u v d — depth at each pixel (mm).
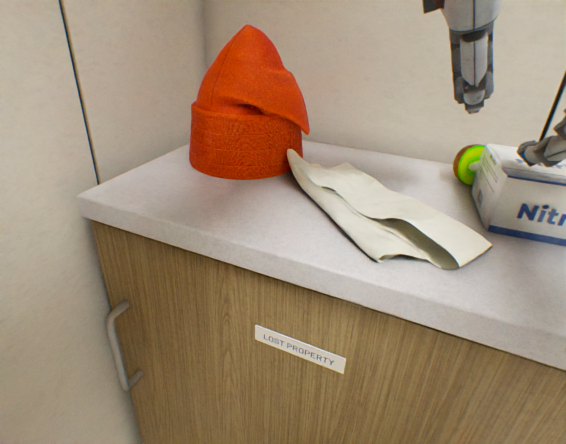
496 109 525
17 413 465
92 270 534
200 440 581
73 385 546
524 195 357
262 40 465
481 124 541
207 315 438
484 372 308
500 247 361
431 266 328
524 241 373
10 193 399
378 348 346
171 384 545
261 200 437
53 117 428
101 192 442
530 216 364
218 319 432
